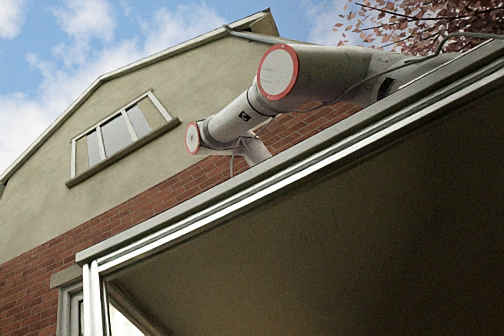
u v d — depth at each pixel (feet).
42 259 9.068
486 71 1.043
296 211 1.433
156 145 10.208
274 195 1.254
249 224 1.474
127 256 1.467
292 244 1.547
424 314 1.906
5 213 13.551
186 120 10.243
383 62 1.478
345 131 1.218
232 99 9.455
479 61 1.063
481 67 1.064
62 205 10.964
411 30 7.993
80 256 1.630
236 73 10.553
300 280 1.697
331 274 1.675
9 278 9.311
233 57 11.655
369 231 1.505
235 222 1.329
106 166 11.183
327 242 1.542
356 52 1.579
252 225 1.477
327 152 1.226
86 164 12.364
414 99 1.144
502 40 1.060
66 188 11.832
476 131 1.211
